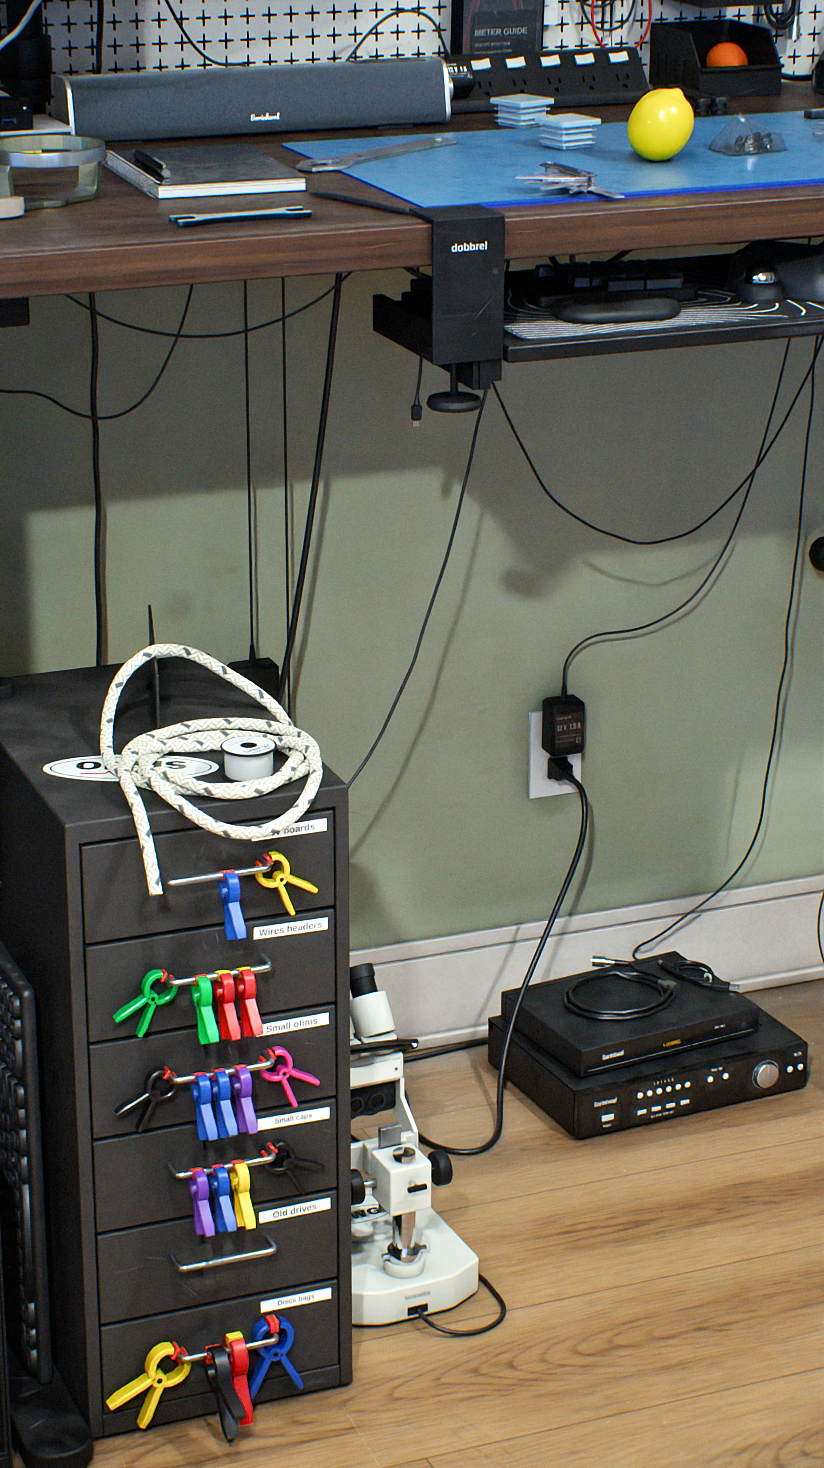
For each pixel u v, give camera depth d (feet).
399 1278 10.442
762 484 12.302
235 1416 9.491
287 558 11.363
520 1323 10.448
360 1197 10.332
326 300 11.322
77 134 9.968
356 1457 9.676
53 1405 9.783
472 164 9.657
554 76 10.867
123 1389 9.688
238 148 9.715
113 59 10.644
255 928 9.350
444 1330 10.338
